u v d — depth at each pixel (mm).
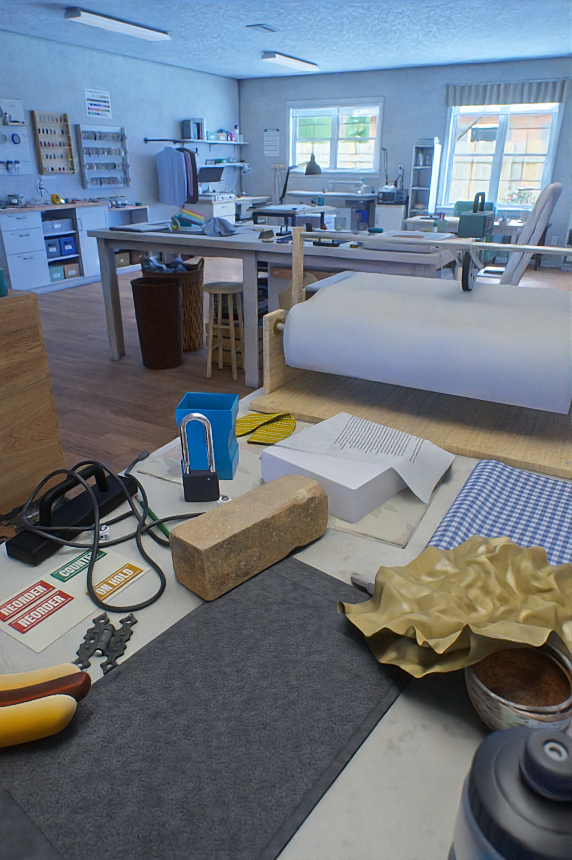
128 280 7296
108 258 4087
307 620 632
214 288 3721
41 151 6608
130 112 7716
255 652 591
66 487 768
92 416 3421
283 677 562
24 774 472
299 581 691
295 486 759
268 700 538
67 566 719
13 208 6041
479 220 1107
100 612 649
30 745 496
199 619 633
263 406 1158
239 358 4181
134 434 3198
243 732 508
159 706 532
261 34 6196
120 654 589
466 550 716
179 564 678
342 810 452
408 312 1091
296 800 454
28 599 665
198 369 4196
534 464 942
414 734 512
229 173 9877
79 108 7011
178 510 838
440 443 1007
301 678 561
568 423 1083
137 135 7903
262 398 1192
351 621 593
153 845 424
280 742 499
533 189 7847
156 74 7985
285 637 609
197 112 8868
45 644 604
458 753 495
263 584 686
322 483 816
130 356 4469
